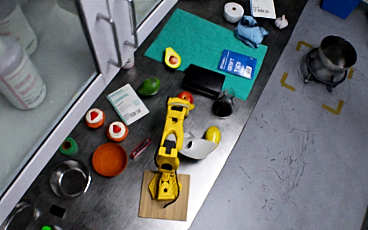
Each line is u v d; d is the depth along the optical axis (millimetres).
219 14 1408
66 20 416
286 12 1447
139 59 1271
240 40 1347
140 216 997
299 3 1483
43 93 453
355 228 1906
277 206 1947
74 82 522
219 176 2012
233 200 1949
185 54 1294
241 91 1234
